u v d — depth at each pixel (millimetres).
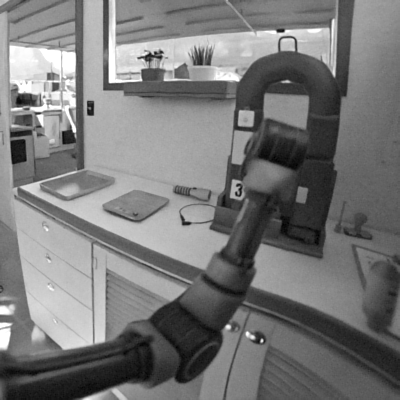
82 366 229
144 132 1232
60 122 5658
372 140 608
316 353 359
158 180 1206
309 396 380
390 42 564
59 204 953
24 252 1115
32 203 985
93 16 1371
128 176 1285
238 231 341
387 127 583
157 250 651
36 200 960
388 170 590
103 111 1401
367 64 599
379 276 329
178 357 265
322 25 2553
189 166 1087
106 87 1357
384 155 592
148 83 1014
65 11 2952
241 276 309
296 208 594
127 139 1309
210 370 508
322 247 541
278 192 308
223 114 961
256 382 433
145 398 693
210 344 281
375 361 315
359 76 616
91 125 1477
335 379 349
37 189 1102
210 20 3095
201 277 354
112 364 242
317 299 400
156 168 1207
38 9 2833
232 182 726
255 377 434
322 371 358
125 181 1212
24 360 219
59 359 231
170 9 2817
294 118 776
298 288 435
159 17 3166
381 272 327
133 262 668
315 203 557
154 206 891
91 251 777
